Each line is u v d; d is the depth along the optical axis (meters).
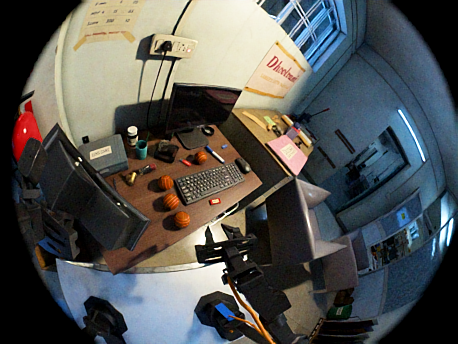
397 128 1.251
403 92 0.910
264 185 0.988
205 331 0.293
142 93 0.475
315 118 2.330
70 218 0.098
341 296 1.121
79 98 0.242
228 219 1.401
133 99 0.463
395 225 1.412
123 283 0.290
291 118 2.074
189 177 0.594
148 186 0.490
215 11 0.316
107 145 0.406
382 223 1.647
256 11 0.379
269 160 0.903
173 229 0.448
